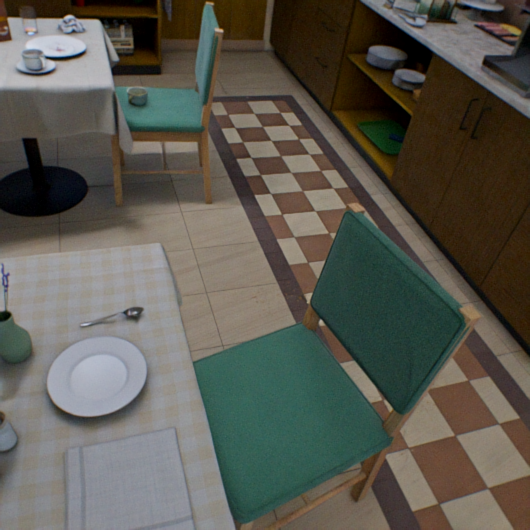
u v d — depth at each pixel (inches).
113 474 33.41
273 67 170.22
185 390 38.91
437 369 42.95
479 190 87.45
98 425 36.00
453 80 90.18
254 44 177.86
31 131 79.09
